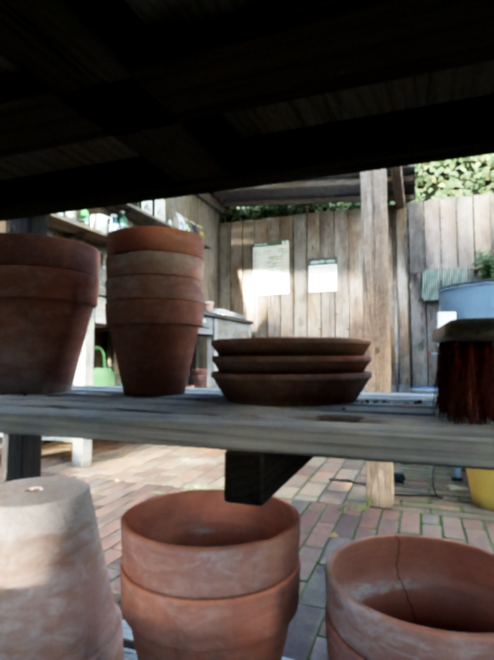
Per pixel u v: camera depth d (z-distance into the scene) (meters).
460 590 0.501
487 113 0.225
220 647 0.425
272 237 5.231
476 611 0.485
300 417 0.370
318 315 4.990
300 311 5.064
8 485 0.626
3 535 0.529
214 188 0.289
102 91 0.183
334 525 1.487
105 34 0.157
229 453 0.323
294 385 0.433
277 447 0.314
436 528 1.457
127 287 0.549
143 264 0.546
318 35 0.151
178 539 0.592
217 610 0.425
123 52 0.167
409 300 4.677
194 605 0.425
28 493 0.590
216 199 5.336
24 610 0.512
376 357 1.691
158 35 0.170
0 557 0.522
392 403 0.472
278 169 0.262
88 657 0.540
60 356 0.613
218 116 0.247
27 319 0.581
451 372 0.334
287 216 5.184
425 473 2.139
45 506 0.549
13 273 0.569
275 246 5.203
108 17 0.159
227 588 0.430
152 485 1.945
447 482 1.985
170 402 0.485
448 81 0.204
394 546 0.531
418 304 4.644
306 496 1.792
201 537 0.604
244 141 0.270
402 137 0.238
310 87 0.181
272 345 0.437
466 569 0.504
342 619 0.402
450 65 0.167
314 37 0.152
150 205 3.809
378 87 0.209
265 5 0.156
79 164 0.292
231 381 0.460
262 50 0.159
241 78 0.175
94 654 0.547
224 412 0.399
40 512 0.544
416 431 0.297
